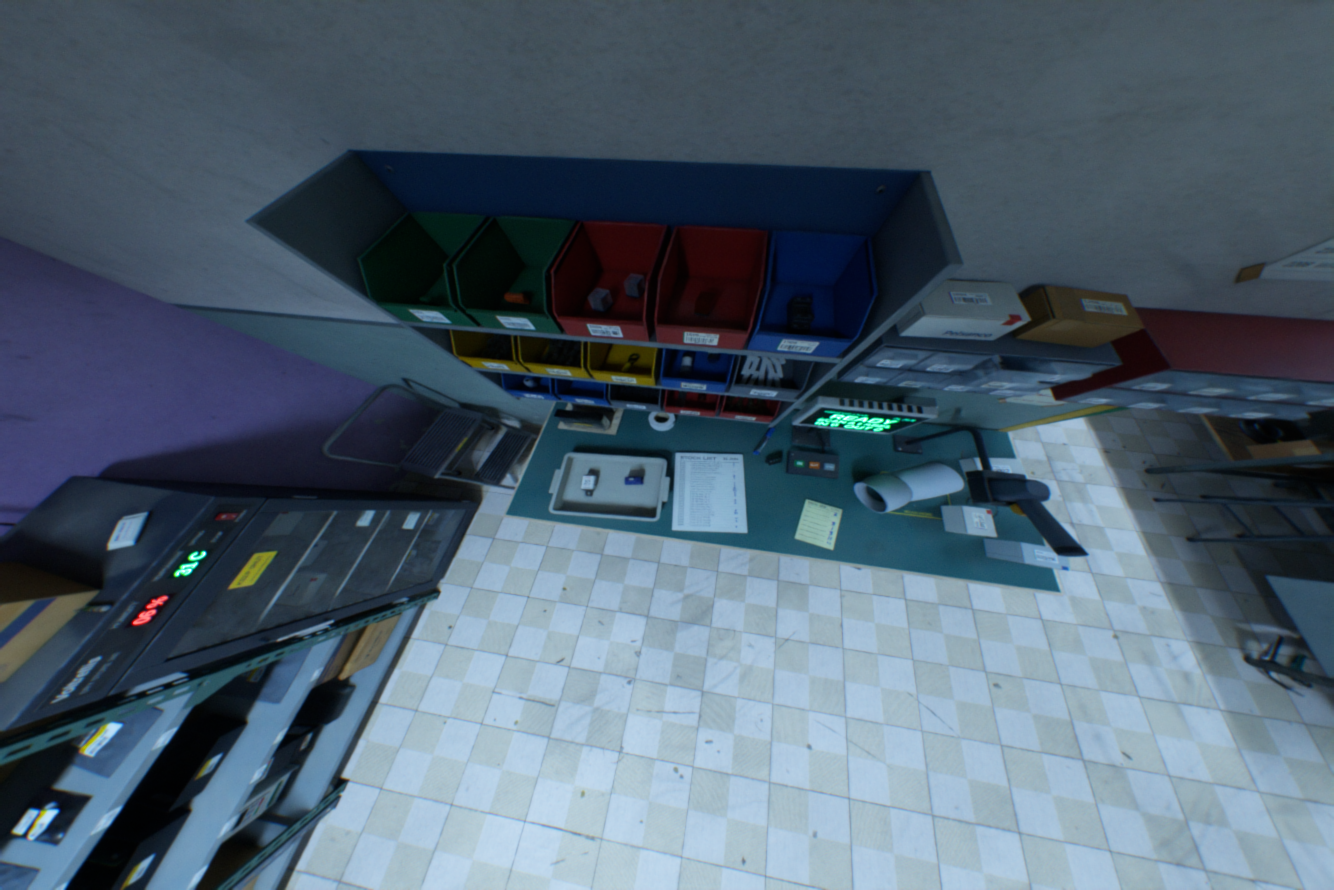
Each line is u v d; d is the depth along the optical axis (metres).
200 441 0.959
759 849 1.095
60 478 0.755
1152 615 1.388
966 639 1.363
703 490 0.880
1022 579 0.767
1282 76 0.229
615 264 0.478
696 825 1.125
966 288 0.405
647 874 1.074
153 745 0.697
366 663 1.237
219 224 0.526
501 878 1.078
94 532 0.680
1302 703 1.239
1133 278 0.405
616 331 0.409
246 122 0.356
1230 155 0.275
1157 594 1.425
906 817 1.122
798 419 0.753
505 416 1.727
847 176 0.326
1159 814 1.110
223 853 1.017
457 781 1.193
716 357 0.582
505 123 0.324
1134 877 1.046
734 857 1.087
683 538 0.832
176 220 0.530
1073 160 0.293
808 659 1.344
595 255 0.465
